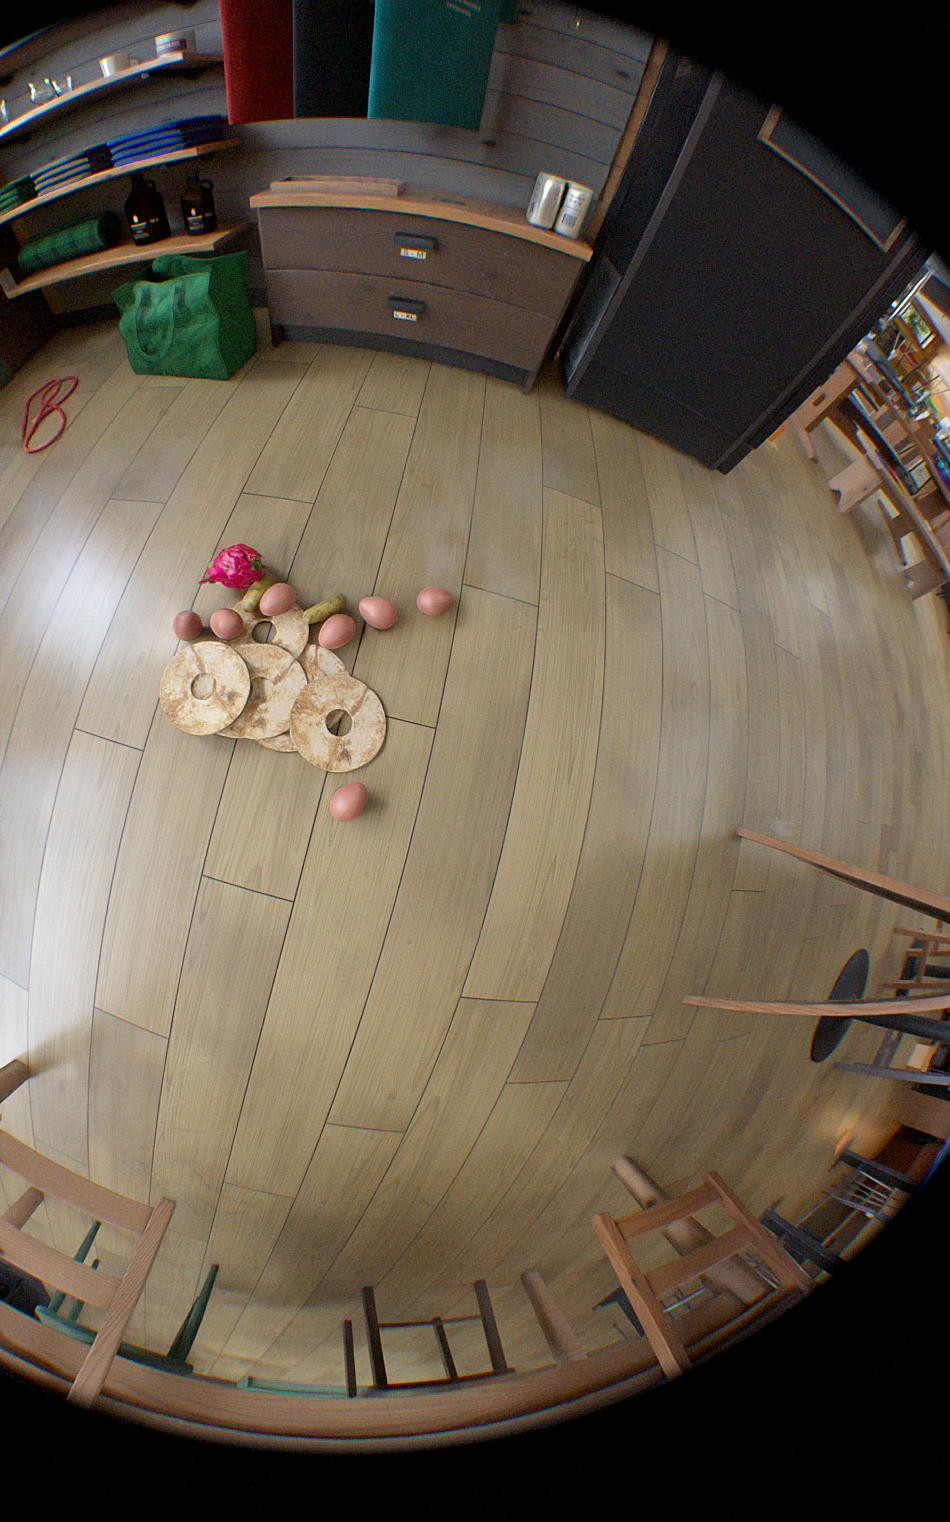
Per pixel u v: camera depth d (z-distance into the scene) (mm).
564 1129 596
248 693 743
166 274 739
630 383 850
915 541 1284
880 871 700
